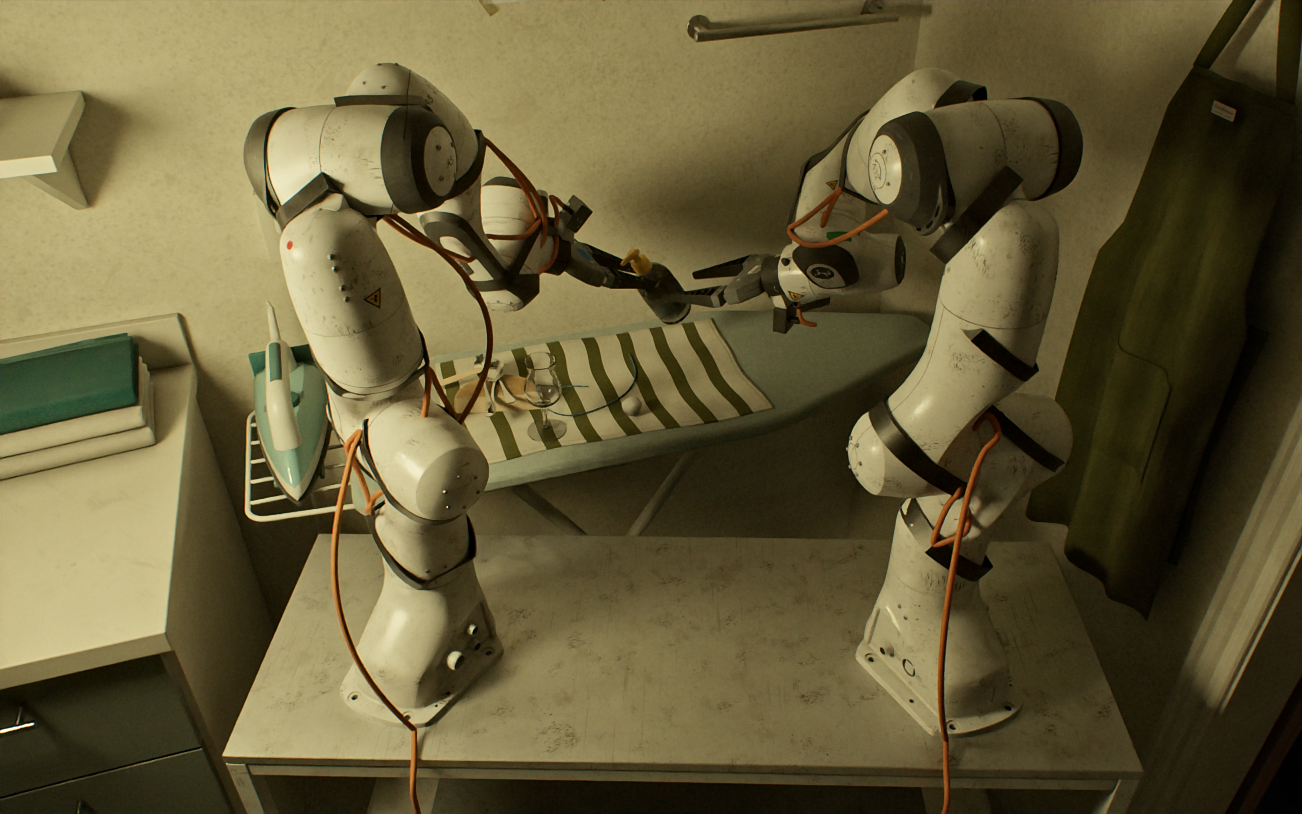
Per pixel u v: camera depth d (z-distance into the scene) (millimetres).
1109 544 1509
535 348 1759
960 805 1772
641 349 1755
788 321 1577
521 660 1339
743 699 1284
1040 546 1505
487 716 1268
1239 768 1504
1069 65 1434
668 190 1808
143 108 1473
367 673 1185
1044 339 1606
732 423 1577
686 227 1862
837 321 1826
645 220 1827
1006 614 1397
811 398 1630
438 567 1237
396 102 1024
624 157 1746
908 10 1755
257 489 1898
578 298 1876
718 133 1775
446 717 1267
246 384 1770
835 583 1446
